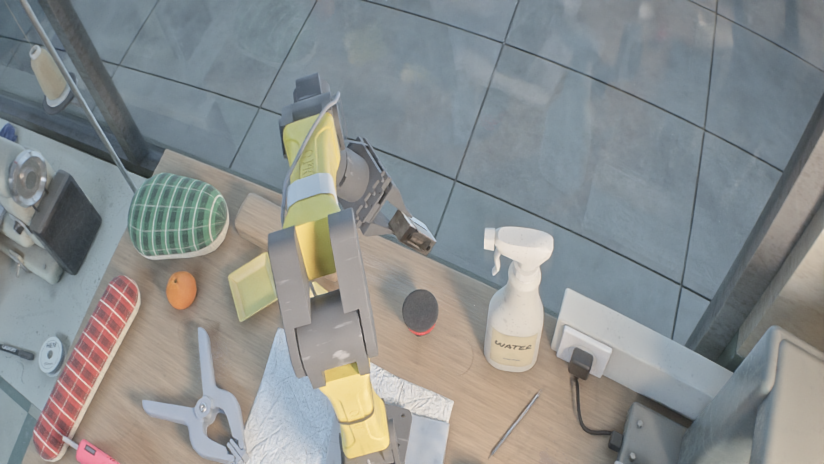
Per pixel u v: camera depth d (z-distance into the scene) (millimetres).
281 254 587
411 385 1021
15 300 1414
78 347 1088
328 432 1020
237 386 1074
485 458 963
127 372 1122
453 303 1054
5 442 2185
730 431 662
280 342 1085
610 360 920
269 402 1054
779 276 702
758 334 774
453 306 1052
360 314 603
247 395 1065
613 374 947
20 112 1787
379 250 1110
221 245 1173
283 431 1034
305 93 818
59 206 1274
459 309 1049
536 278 805
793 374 555
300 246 615
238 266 1151
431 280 1074
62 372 1082
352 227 581
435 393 1009
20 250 1397
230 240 1172
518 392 987
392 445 857
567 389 974
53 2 1149
